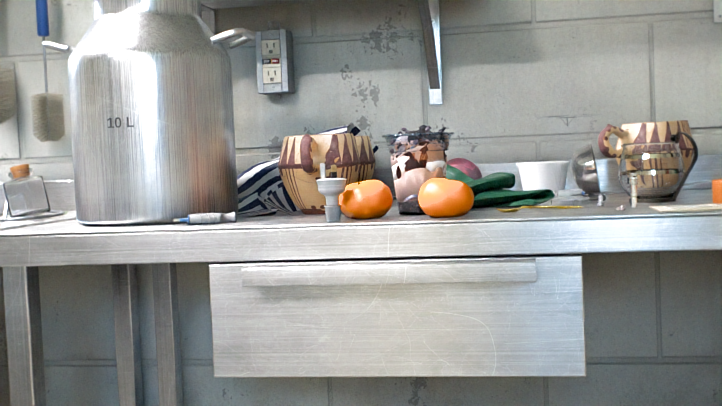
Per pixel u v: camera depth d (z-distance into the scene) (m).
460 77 1.862
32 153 2.025
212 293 1.323
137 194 1.389
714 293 1.803
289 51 1.887
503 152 1.856
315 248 1.288
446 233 1.257
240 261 1.434
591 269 1.839
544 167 1.659
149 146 1.387
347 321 1.292
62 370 2.039
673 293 1.815
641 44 1.801
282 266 1.274
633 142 1.587
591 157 1.711
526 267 1.214
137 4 1.415
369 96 1.894
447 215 1.284
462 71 1.861
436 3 1.857
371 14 1.884
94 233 1.344
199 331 1.981
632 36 1.803
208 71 1.427
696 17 1.785
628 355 1.836
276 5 1.916
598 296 1.840
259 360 1.317
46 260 1.356
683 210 1.222
